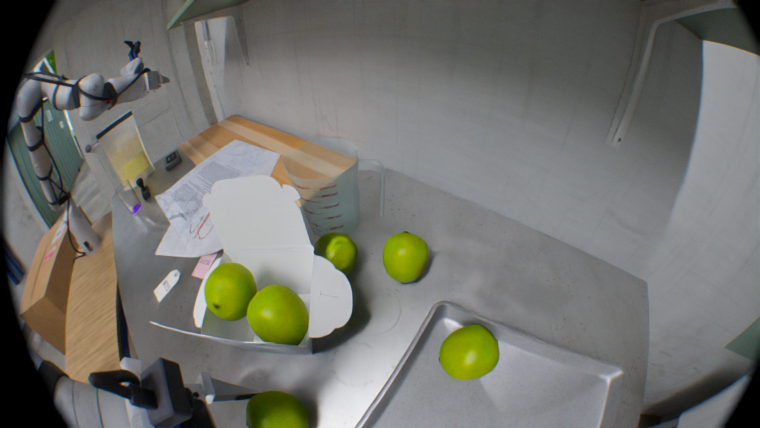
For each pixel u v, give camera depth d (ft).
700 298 0.724
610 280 1.094
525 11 0.807
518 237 1.381
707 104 0.401
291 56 1.769
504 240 1.367
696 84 0.412
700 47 0.294
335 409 0.722
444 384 0.806
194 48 5.133
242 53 2.026
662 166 0.746
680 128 0.586
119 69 2.534
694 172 0.602
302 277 1.043
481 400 0.740
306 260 0.986
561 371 0.774
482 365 0.703
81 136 2.098
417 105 1.463
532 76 0.987
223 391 0.532
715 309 0.595
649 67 0.575
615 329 0.863
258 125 2.538
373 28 1.277
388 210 1.544
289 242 0.928
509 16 0.865
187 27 4.505
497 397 0.741
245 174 1.810
